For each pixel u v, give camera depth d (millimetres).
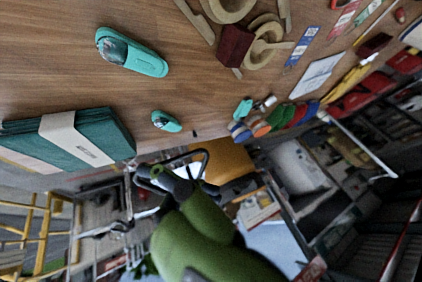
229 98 511
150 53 262
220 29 297
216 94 465
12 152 347
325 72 615
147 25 243
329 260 3490
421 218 3833
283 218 3799
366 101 1906
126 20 227
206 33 287
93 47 240
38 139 284
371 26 479
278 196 3997
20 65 223
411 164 5989
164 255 84
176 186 116
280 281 66
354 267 3296
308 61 512
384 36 528
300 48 438
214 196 174
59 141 305
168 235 87
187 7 239
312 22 375
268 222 4848
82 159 385
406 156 6155
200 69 360
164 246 86
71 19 203
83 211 2636
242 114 582
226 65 310
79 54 240
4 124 274
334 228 3871
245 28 286
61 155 343
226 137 2034
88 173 1998
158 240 91
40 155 321
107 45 214
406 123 5711
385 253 3281
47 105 288
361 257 3484
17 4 176
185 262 76
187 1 238
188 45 298
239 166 1797
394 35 597
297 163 5211
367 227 3946
